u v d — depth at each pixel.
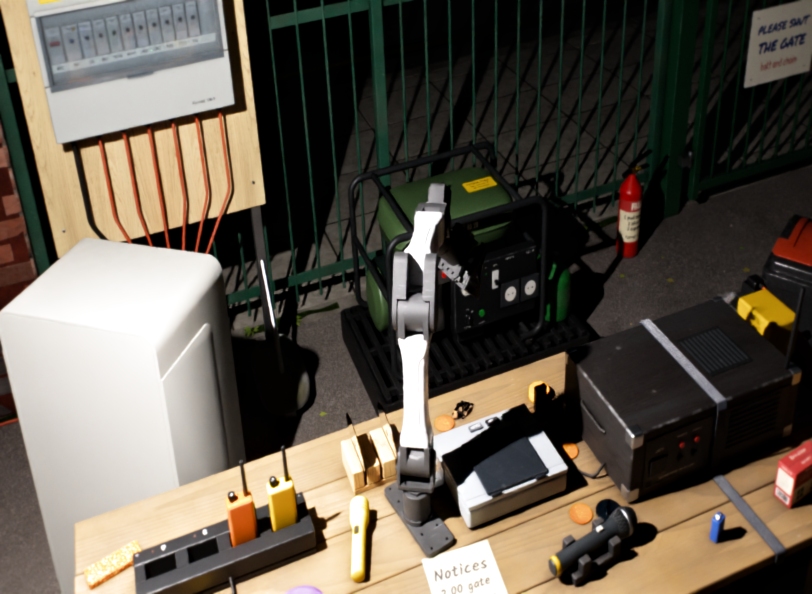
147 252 2.503
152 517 1.907
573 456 1.963
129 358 2.207
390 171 3.442
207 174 3.169
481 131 5.317
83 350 2.249
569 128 5.266
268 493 1.753
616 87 5.711
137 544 1.829
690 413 1.812
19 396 2.397
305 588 1.684
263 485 1.961
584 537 1.718
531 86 5.824
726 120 5.207
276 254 4.337
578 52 6.255
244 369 3.635
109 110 2.821
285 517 1.783
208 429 2.466
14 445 3.359
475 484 1.836
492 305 3.312
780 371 1.895
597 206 4.502
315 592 1.676
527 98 5.666
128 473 2.373
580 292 3.913
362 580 1.731
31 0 2.617
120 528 1.888
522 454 1.884
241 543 1.765
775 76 4.228
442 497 1.897
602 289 3.920
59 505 2.521
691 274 3.967
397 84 6.005
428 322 1.693
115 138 2.997
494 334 3.509
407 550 1.790
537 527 1.815
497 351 3.402
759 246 4.112
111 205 3.026
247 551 1.743
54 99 2.746
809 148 4.522
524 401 2.125
